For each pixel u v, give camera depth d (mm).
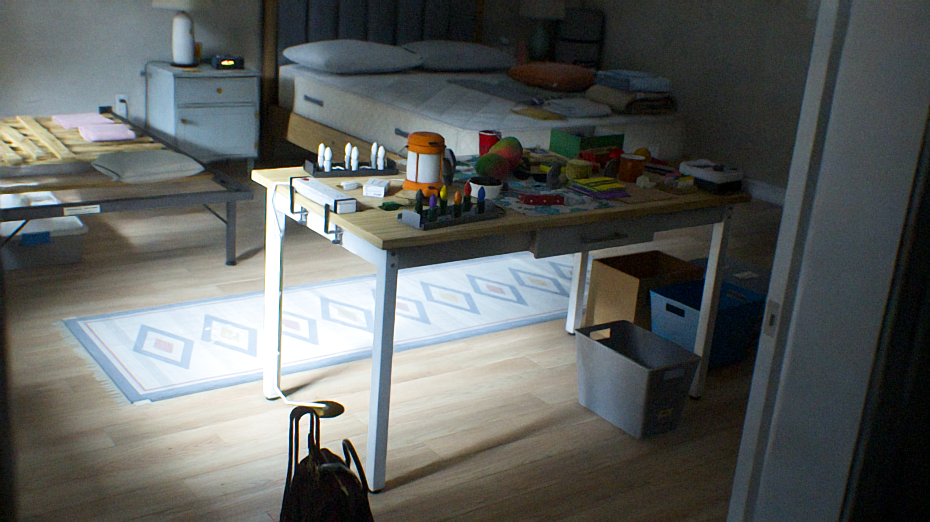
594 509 2782
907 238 1160
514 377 3570
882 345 1202
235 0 6019
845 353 1238
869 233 1192
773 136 6372
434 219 2614
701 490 2926
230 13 6025
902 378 1239
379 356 2630
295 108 6057
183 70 5572
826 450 1277
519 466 2973
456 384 3476
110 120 5305
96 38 5617
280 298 3146
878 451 1260
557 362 3728
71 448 2865
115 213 5067
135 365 3405
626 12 7255
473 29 7036
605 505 2806
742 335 3819
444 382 3484
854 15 1174
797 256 1524
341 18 6398
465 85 5898
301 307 4035
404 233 2545
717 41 6634
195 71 5578
